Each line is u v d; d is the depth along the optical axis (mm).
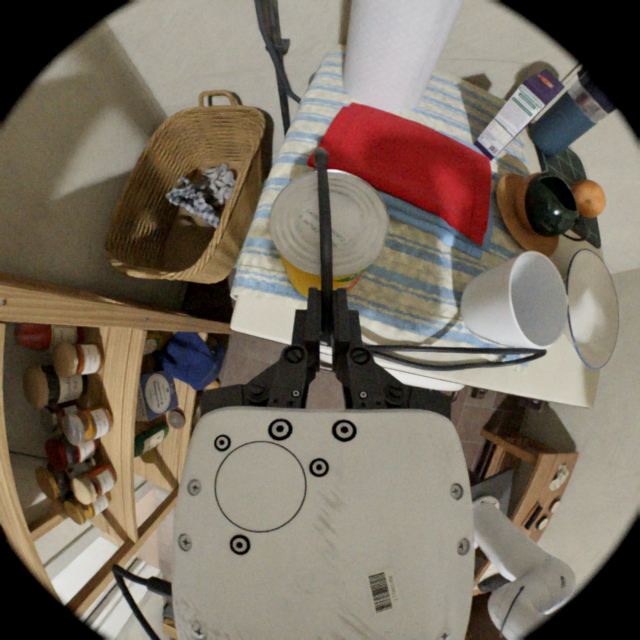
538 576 170
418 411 79
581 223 171
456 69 287
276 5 209
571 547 432
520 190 208
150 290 838
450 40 226
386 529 51
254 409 81
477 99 255
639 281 467
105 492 386
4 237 233
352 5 123
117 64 283
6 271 259
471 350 202
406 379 428
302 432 74
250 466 65
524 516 612
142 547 1024
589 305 236
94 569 726
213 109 470
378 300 240
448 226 225
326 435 73
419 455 66
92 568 725
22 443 313
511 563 236
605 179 308
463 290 240
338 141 231
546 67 174
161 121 553
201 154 639
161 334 791
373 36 146
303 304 239
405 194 220
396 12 108
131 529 429
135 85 378
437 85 255
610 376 584
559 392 239
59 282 419
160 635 800
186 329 649
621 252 482
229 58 360
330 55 257
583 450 617
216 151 638
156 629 776
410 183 227
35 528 259
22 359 331
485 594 645
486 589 545
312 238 139
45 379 317
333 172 142
